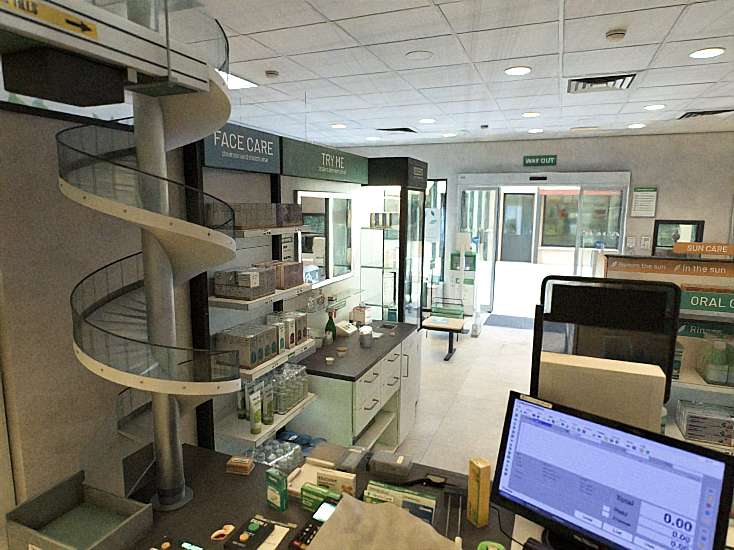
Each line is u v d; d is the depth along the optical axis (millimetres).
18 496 1441
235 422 2193
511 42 2987
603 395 1188
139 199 1397
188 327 2014
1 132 1296
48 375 1462
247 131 2161
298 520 1230
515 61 3379
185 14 2591
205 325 2005
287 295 2218
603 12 2507
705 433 2293
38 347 1428
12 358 1361
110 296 1585
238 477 1721
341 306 3393
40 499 1400
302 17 2616
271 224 2128
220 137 1993
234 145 2082
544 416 1186
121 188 1386
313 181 2889
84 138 1522
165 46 1137
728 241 6562
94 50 967
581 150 7114
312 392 2580
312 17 2615
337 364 2653
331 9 2504
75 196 1215
